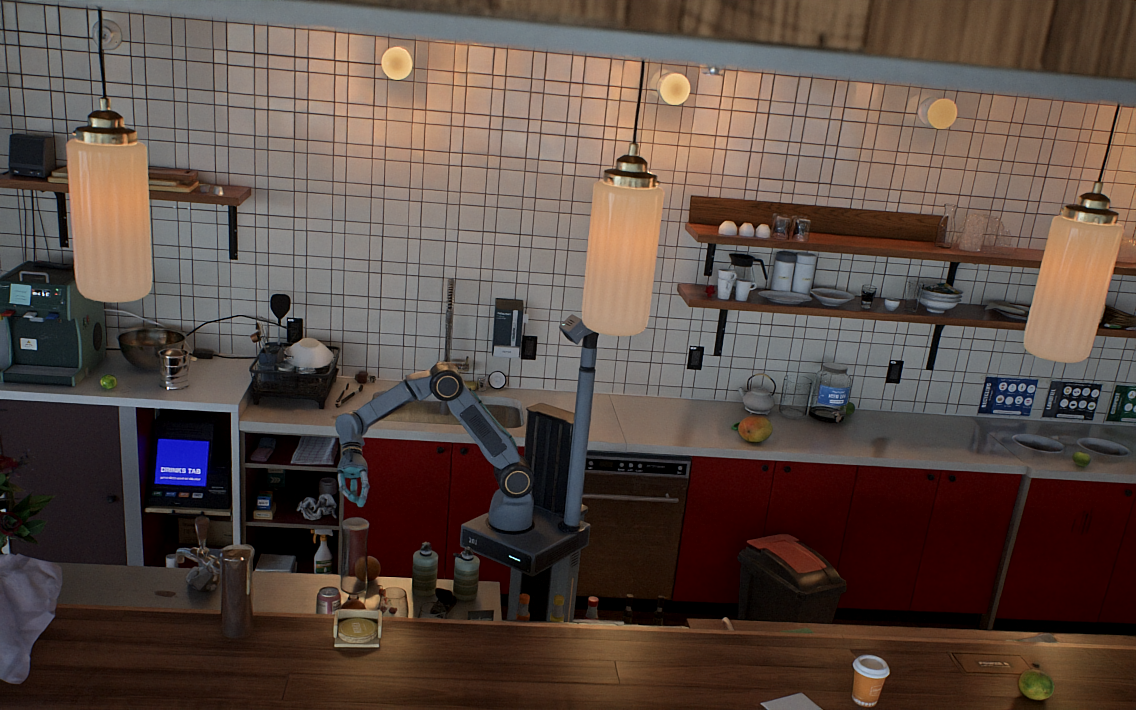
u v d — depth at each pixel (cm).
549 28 64.5
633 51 65.3
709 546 505.4
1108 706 278.5
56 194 481.7
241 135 484.7
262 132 484.9
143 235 188.8
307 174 493.0
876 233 519.2
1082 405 564.2
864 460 493.1
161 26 466.4
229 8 62.8
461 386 343.4
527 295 520.9
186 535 517.0
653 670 274.6
